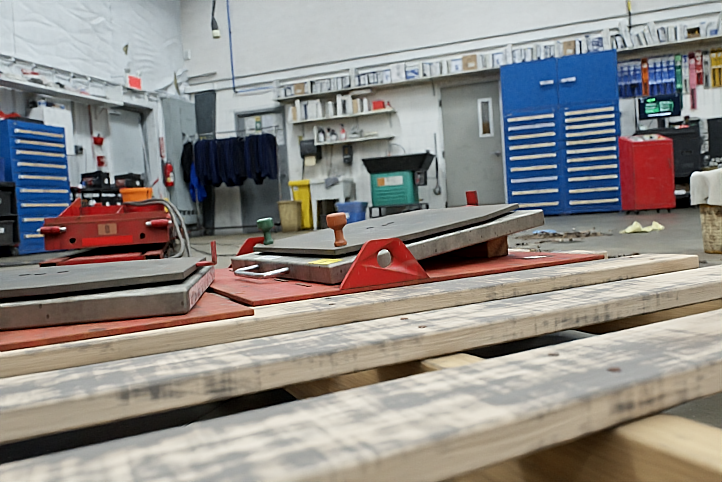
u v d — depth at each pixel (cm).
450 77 914.1
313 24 993.4
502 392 26.7
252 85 1040.3
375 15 956.6
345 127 986.4
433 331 41.3
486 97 905.9
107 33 901.5
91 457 22.2
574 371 29.3
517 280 65.3
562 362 31.0
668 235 302.1
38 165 656.8
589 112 788.4
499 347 88.6
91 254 293.1
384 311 57.3
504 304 50.2
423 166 887.9
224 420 25.4
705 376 29.4
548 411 24.6
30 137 653.5
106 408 31.6
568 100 800.3
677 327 37.4
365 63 963.6
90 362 45.4
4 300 51.7
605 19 843.7
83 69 854.2
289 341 40.9
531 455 31.5
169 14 1050.3
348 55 975.7
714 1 797.7
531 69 814.1
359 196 984.7
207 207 1074.2
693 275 60.1
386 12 950.3
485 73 902.3
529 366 30.7
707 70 804.0
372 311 56.7
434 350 41.1
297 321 53.2
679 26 789.1
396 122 956.6
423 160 875.8
